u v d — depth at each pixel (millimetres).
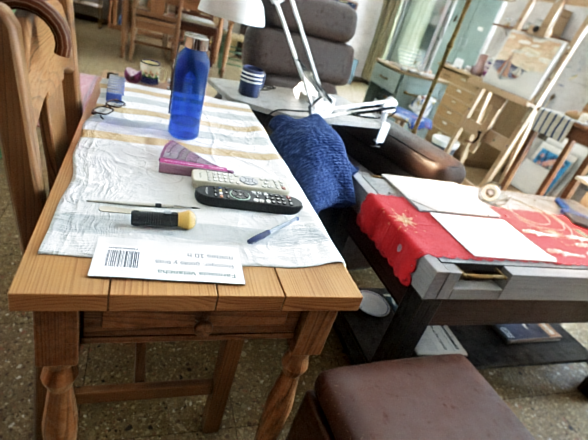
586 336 1989
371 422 795
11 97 568
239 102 1409
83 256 539
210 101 1293
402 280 1045
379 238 1163
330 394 842
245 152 1002
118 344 1273
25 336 1215
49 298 476
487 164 4181
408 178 1437
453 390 920
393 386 887
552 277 1082
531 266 1098
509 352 1486
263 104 1438
